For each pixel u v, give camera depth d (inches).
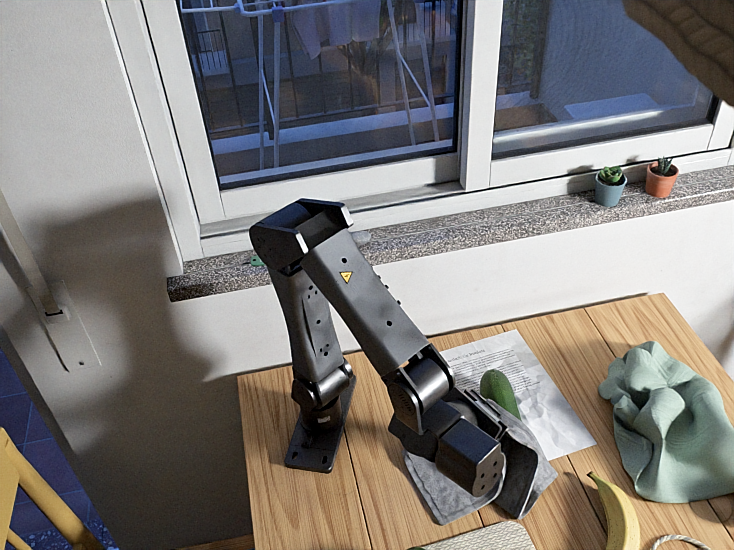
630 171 46.42
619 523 37.59
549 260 48.65
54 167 36.49
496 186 45.35
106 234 39.77
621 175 45.07
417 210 44.79
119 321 44.09
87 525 73.17
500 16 37.80
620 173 44.20
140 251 41.01
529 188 45.55
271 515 40.51
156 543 61.10
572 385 46.24
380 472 42.20
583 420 44.17
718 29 7.02
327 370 39.88
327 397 40.70
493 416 36.66
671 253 50.83
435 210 45.09
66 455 52.87
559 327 50.10
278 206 44.69
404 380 31.83
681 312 55.57
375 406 45.83
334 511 40.48
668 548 37.84
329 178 44.13
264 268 42.66
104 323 43.94
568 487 40.81
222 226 44.53
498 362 47.98
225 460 55.55
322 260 32.21
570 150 44.71
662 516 39.20
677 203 45.90
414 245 43.56
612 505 38.52
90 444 50.97
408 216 44.94
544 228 44.85
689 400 44.10
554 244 47.75
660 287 53.04
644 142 45.54
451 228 44.54
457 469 32.46
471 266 47.44
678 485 40.42
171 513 58.67
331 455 42.78
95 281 41.72
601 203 45.35
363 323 32.15
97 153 36.49
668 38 7.88
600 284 51.39
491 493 40.24
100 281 41.79
